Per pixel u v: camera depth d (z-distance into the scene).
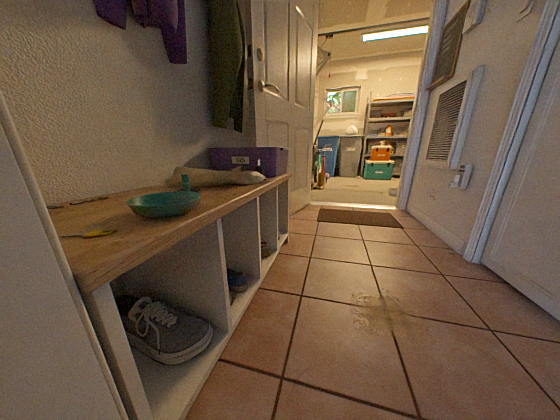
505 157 0.882
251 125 1.198
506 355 0.569
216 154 0.955
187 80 0.838
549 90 0.746
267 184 0.747
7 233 0.150
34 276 0.166
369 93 4.445
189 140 0.876
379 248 1.204
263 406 0.456
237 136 1.299
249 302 0.696
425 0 2.687
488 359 0.558
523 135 0.841
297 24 1.426
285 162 1.079
